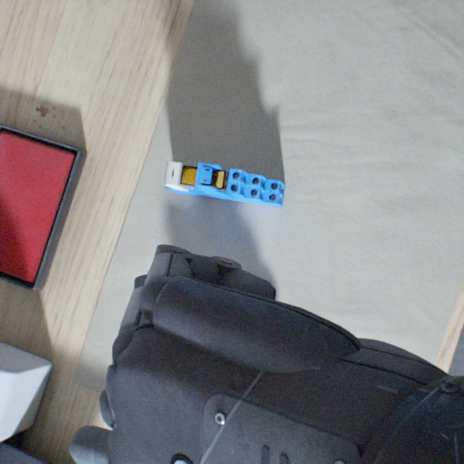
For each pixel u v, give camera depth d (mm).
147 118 534
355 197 498
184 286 181
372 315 490
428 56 495
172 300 179
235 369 171
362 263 494
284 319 170
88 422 526
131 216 530
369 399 154
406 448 136
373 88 501
